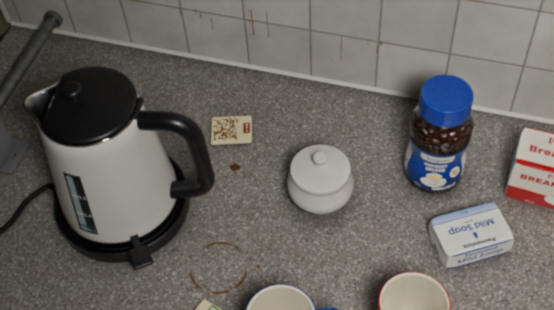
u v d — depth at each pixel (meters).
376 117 1.155
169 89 1.209
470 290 0.979
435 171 1.027
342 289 0.989
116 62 1.250
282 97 1.188
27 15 1.288
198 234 1.049
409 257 1.012
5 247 1.052
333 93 1.187
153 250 1.029
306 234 1.040
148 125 0.908
